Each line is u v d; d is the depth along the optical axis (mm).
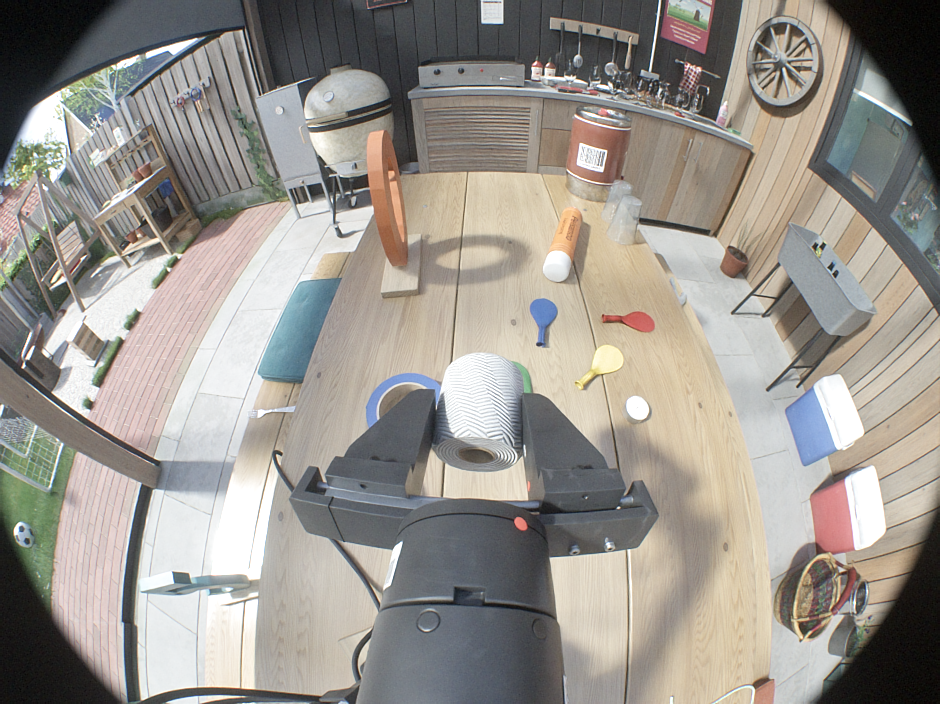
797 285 974
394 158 479
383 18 1325
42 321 1705
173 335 1582
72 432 539
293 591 279
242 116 1801
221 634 380
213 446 1143
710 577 260
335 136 1408
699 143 1431
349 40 1437
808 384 1144
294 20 1209
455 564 72
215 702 83
